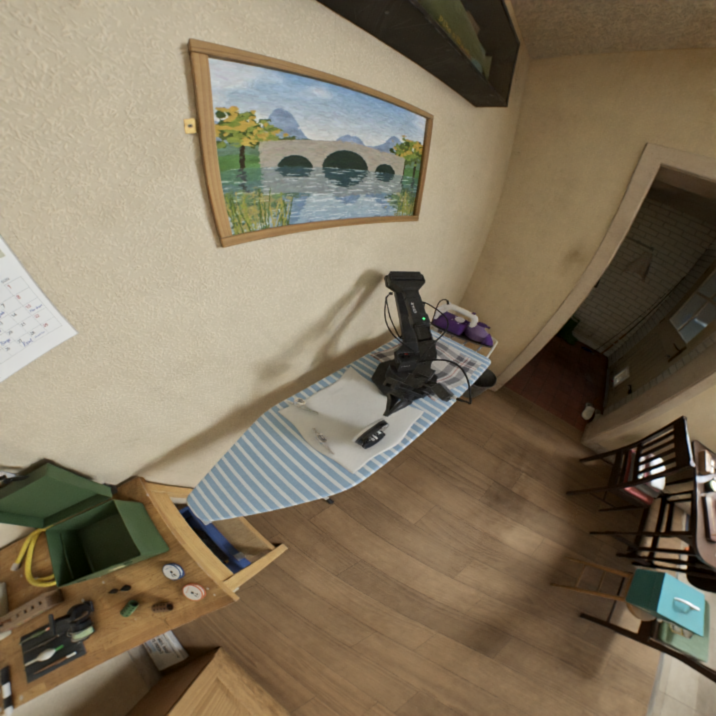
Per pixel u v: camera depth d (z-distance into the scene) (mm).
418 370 534
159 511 409
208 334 441
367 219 477
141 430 439
